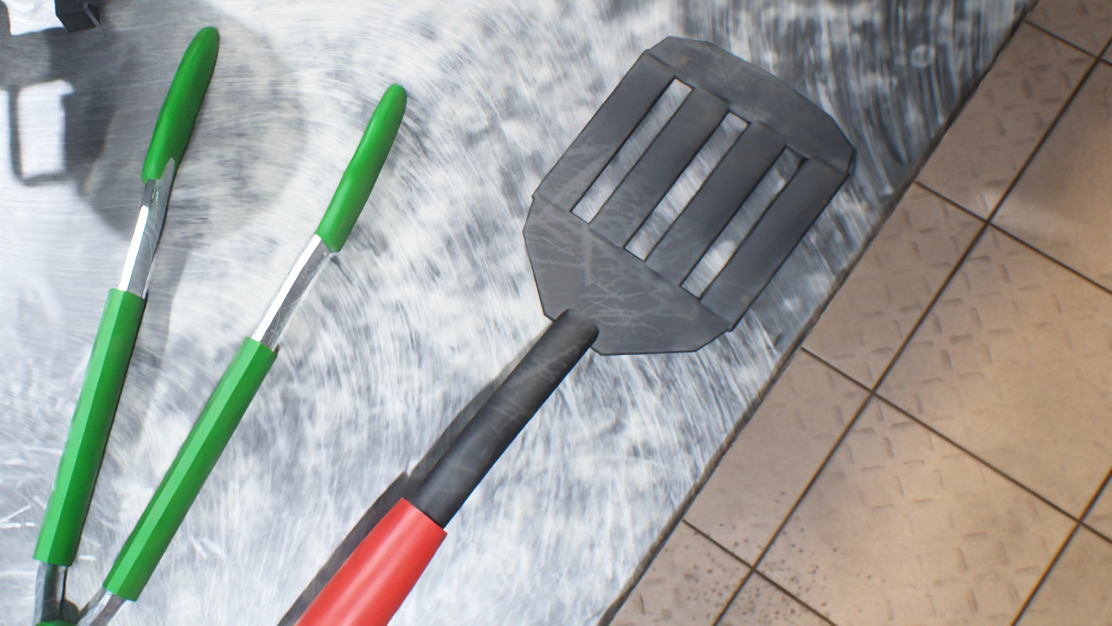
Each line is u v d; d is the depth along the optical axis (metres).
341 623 0.407
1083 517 1.221
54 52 0.517
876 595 1.233
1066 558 1.213
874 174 0.447
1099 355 1.255
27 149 0.508
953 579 1.225
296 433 0.458
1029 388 1.258
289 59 0.498
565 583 0.429
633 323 0.445
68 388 0.478
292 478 0.454
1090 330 1.262
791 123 0.453
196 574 0.451
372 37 0.494
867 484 1.261
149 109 0.503
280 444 0.458
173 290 0.481
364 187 0.458
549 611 0.427
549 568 0.431
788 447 1.283
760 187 0.453
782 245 0.443
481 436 0.423
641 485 0.433
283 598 0.444
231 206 0.486
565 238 0.457
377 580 0.408
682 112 0.461
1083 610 1.199
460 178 0.473
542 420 0.444
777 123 0.454
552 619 0.427
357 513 0.447
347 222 0.457
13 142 0.510
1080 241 1.286
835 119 0.454
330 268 0.473
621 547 0.429
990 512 1.235
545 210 0.461
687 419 0.436
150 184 0.471
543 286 0.454
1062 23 1.347
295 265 0.453
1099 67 1.328
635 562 0.427
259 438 0.460
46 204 0.500
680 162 0.456
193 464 0.440
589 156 0.463
